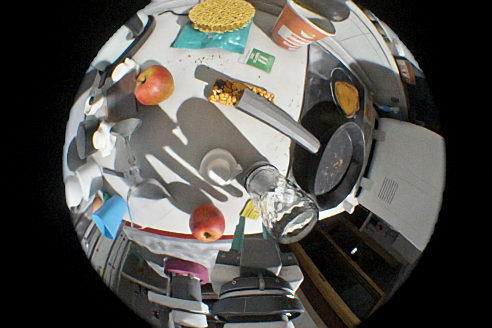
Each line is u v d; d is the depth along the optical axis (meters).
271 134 0.210
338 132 0.248
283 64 0.171
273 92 0.186
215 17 0.071
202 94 0.155
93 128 0.060
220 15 0.069
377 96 0.275
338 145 0.262
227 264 0.080
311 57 0.172
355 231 1.480
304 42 0.118
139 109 0.123
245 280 0.057
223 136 0.187
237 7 0.067
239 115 0.184
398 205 0.208
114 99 0.076
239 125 0.189
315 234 1.445
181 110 0.153
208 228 0.158
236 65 0.153
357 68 0.197
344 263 0.863
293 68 0.178
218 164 0.155
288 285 0.056
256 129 0.199
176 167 0.178
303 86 0.197
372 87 0.235
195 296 0.162
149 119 0.137
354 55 0.155
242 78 0.164
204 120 0.170
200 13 0.057
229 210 0.235
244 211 0.242
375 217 1.158
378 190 0.332
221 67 0.148
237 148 0.200
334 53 0.184
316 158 0.215
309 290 0.646
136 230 0.188
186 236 0.256
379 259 1.408
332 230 2.395
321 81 0.198
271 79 0.177
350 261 0.800
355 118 0.266
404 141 0.200
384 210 0.277
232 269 0.074
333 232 2.413
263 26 0.128
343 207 0.403
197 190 0.202
